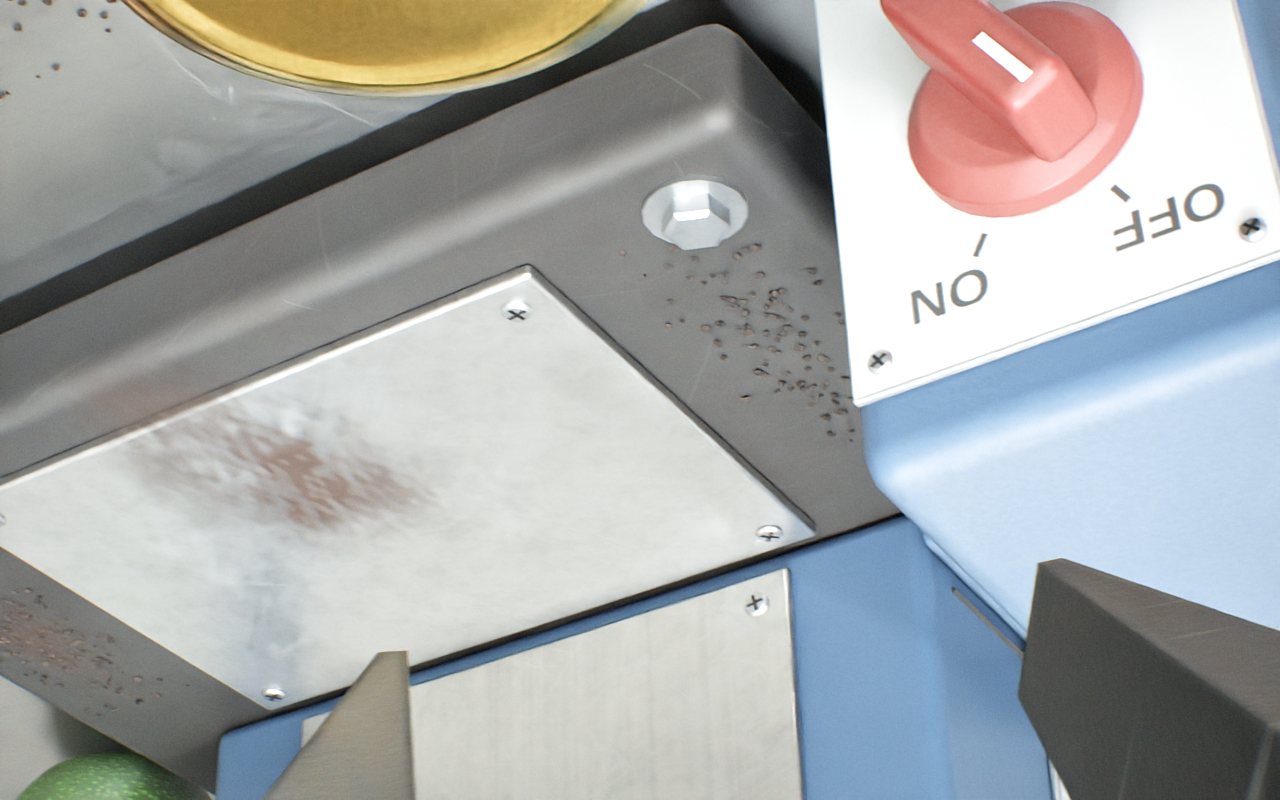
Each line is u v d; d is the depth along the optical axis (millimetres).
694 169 382
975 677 462
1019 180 332
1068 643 127
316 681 516
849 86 370
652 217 390
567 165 385
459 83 256
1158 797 119
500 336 413
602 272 404
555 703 487
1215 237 318
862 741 446
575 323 410
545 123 392
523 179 389
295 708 533
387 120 422
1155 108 335
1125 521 344
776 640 465
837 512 468
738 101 376
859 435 446
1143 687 119
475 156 397
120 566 475
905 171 355
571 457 445
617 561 476
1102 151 330
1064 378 324
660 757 466
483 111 420
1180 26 340
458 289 407
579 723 481
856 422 443
